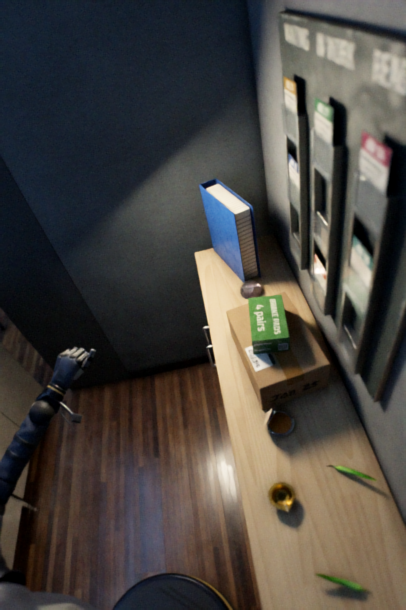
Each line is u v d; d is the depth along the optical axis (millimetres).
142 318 1916
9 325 2919
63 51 1027
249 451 926
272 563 736
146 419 2064
